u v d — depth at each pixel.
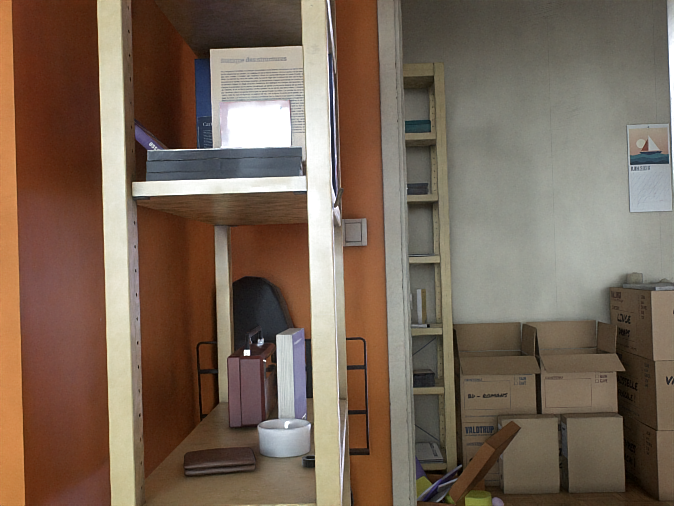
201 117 1.473
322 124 0.972
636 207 3.806
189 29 1.423
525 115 3.831
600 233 3.815
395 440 2.227
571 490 3.390
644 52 3.819
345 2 2.254
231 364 1.453
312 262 0.970
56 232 1.013
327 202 0.971
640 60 3.819
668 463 3.237
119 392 0.975
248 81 1.176
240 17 1.364
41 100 0.977
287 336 1.319
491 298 3.826
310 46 0.973
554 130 3.826
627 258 3.811
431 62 3.845
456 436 3.720
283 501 1.001
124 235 0.977
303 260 2.249
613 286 3.811
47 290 0.977
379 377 2.241
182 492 1.055
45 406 0.960
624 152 3.816
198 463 1.135
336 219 1.457
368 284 2.244
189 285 1.814
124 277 0.976
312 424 1.470
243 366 1.452
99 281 1.177
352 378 2.242
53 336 0.992
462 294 3.830
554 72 3.829
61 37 1.052
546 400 3.518
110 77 0.979
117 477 0.974
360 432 2.240
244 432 1.424
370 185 2.247
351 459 2.240
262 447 1.243
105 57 0.980
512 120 3.832
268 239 2.253
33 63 0.956
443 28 3.845
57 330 1.006
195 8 1.309
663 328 3.243
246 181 0.995
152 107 1.525
